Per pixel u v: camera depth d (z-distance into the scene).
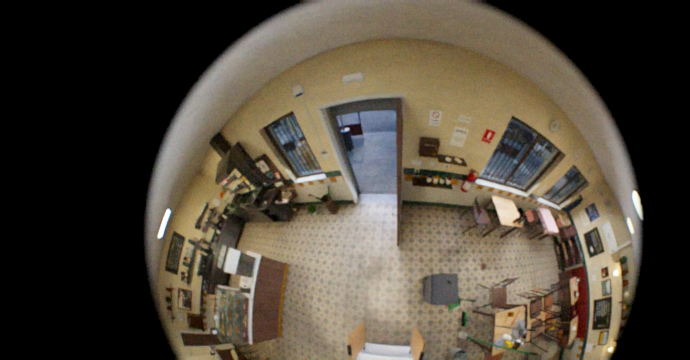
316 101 0.859
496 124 0.947
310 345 1.665
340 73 0.601
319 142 1.440
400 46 0.360
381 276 2.277
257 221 2.673
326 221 2.790
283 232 2.719
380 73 0.657
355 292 2.160
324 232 2.674
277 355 1.409
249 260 1.332
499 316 1.235
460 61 0.404
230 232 2.228
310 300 2.067
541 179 1.424
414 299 2.091
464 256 2.370
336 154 1.675
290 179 2.081
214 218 1.678
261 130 0.965
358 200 2.996
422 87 0.785
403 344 1.753
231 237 2.276
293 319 1.867
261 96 0.466
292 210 3.002
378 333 1.849
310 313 1.957
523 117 0.670
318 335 1.778
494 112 0.814
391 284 2.214
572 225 1.542
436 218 2.739
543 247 2.295
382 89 0.837
